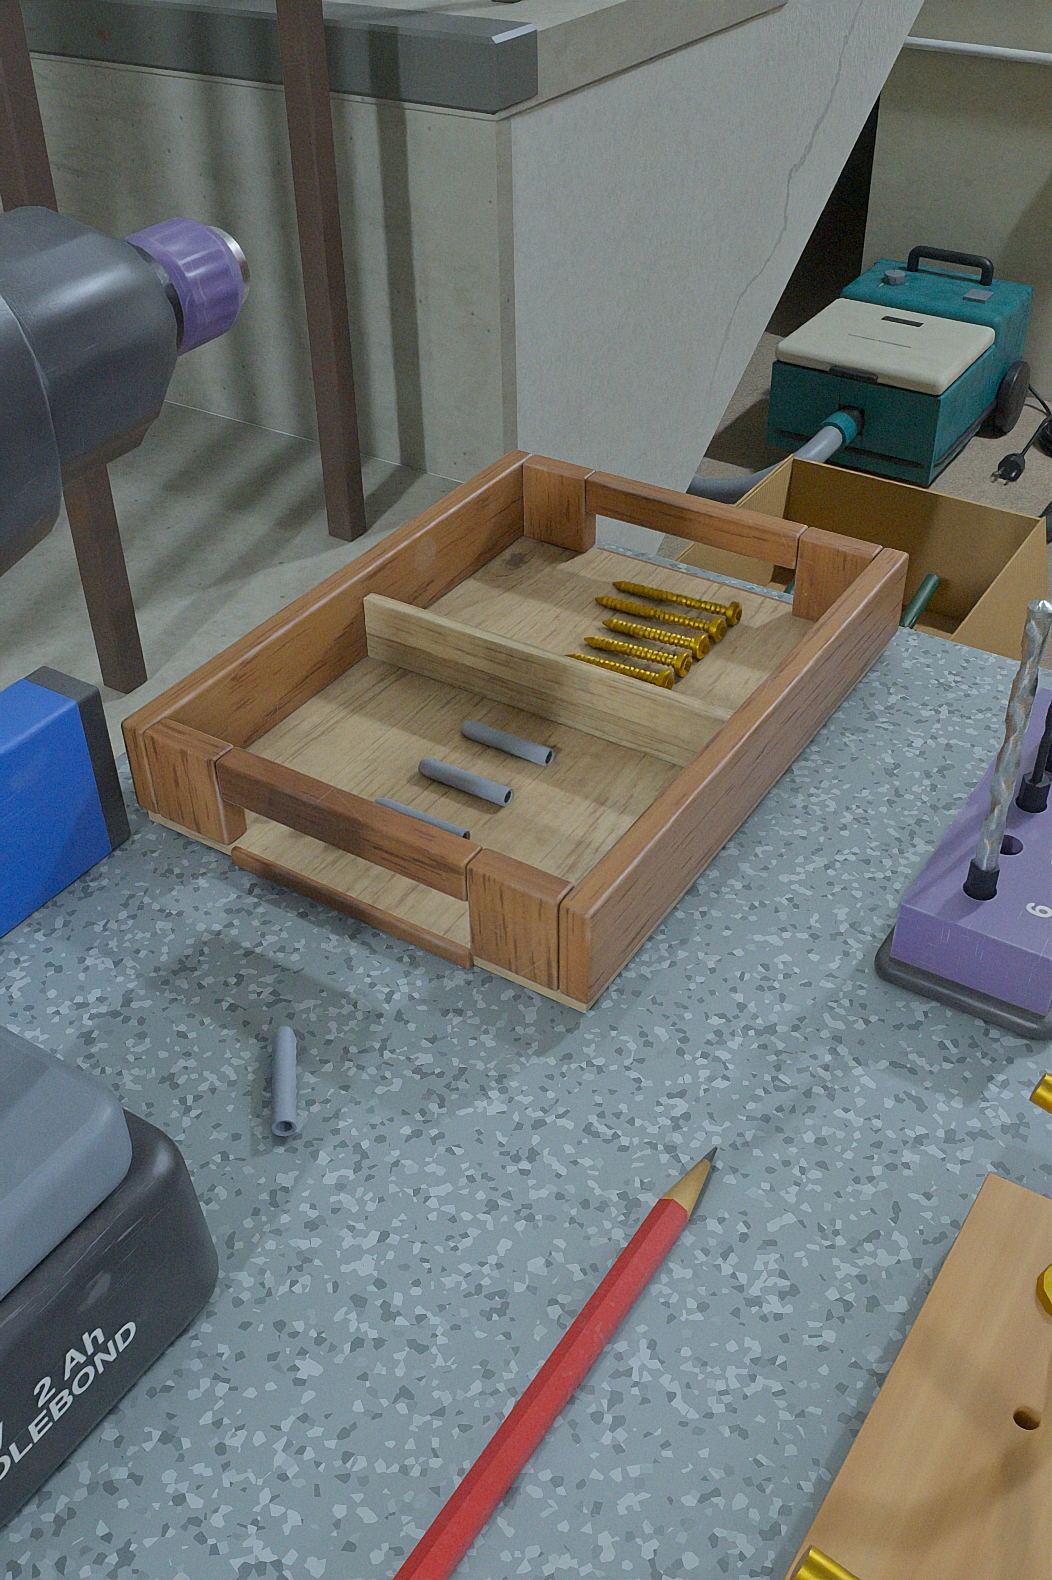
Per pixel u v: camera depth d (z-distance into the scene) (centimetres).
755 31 72.2
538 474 53.8
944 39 227.3
